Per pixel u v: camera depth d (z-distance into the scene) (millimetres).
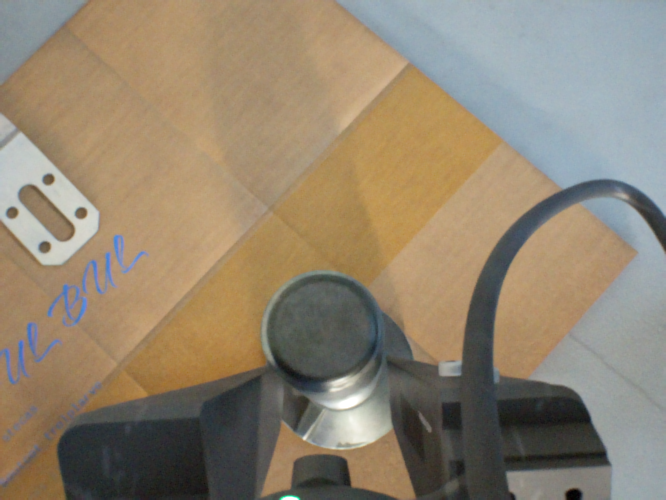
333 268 347
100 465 176
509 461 163
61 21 379
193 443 175
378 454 332
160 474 177
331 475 152
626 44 366
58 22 379
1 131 355
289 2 372
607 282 342
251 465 213
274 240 351
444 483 177
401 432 227
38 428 339
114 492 178
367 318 209
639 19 368
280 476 332
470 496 98
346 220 351
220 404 189
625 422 335
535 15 370
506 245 180
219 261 350
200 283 348
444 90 365
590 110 361
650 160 356
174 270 350
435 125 358
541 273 344
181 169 358
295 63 366
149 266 351
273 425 234
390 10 374
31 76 369
